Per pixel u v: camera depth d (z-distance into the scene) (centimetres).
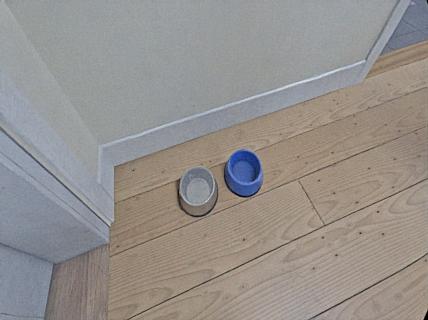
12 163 28.4
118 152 63.2
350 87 82.7
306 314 43.0
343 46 67.7
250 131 72.5
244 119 73.8
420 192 56.5
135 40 44.1
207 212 55.7
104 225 52.5
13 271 39.5
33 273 43.9
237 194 58.3
